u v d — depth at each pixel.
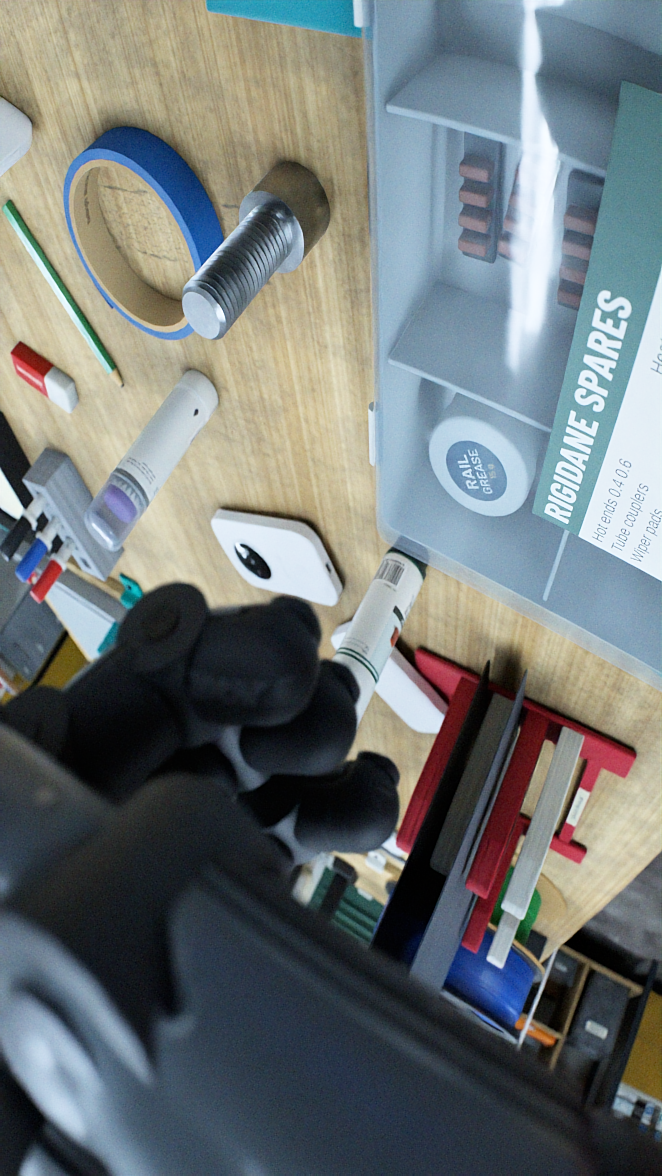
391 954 0.376
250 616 0.091
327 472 0.348
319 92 0.191
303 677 0.090
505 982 0.583
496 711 0.394
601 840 0.479
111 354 0.382
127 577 0.674
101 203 0.286
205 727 0.098
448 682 0.425
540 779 0.464
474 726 0.394
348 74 0.181
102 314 0.355
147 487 0.324
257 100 0.205
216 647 0.090
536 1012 3.570
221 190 0.245
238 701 0.090
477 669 0.405
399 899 0.341
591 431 0.169
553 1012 3.458
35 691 0.091
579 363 0.156
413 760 0.582
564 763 0.370
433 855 0.367
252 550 0.431
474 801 0.371
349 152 0.204
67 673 4.335
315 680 0.093
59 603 0.883
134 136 0.237
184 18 0.190
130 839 0.052
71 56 0.223
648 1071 2.990
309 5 0.152
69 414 0.476
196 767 0.106
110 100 0.234
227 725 0.096
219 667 0.089
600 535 0.193
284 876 0.059
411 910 0.390
